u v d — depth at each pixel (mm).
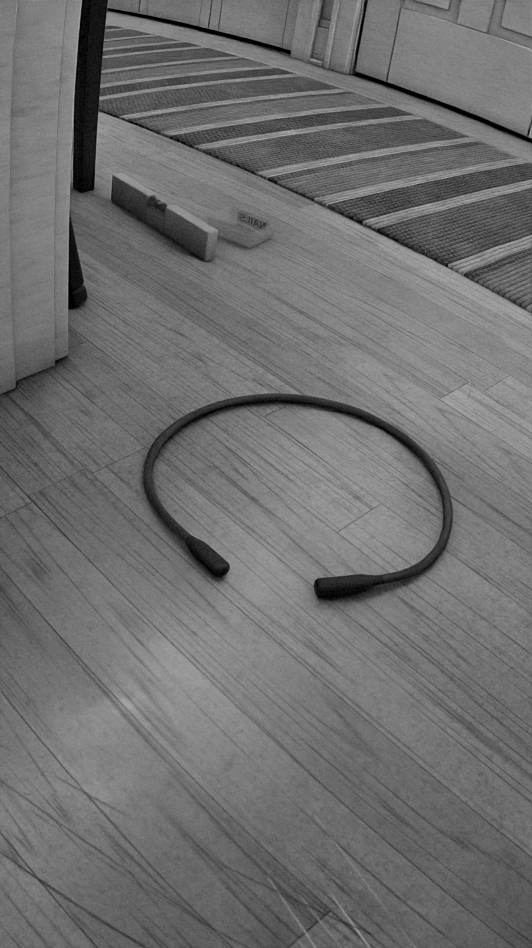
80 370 760
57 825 427
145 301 873
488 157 1499
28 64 545
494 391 827
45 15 525
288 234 1057
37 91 567
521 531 666
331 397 777
